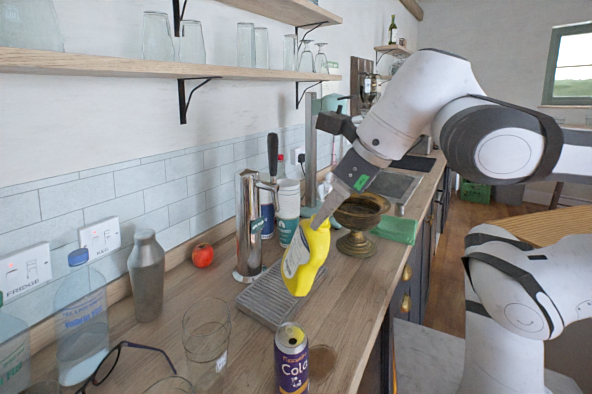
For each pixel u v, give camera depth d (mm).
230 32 1057
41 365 611
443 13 3872
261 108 1238
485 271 514
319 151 1712
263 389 537
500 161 316
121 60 536
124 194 765
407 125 417
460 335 1690
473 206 3428
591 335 1138
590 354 1150
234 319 691
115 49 730
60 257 660
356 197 1046
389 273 850
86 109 685
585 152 310
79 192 679
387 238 1042
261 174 1096
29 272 598
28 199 606
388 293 771
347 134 492
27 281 599
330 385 542
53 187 638
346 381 549
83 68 487
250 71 838
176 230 909
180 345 629
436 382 683
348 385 542
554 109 3357
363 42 2248
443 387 673
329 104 1098
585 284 468
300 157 1424
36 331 632
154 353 614
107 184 728
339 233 1088
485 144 317
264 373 564
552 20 3292
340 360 587
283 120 1385
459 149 337
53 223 644
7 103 577
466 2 3712
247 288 760
